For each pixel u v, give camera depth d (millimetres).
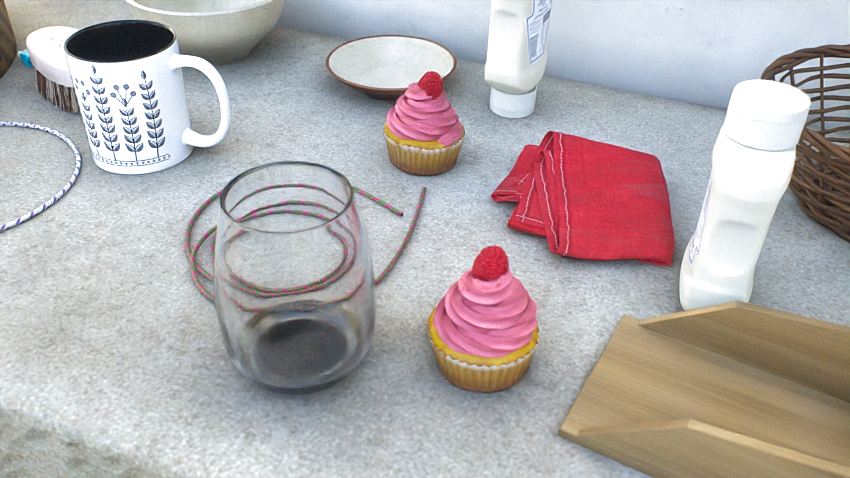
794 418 439
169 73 607
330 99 746
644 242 550
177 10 840
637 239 552
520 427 437
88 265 540
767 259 564
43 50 708
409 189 625
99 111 601
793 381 460
